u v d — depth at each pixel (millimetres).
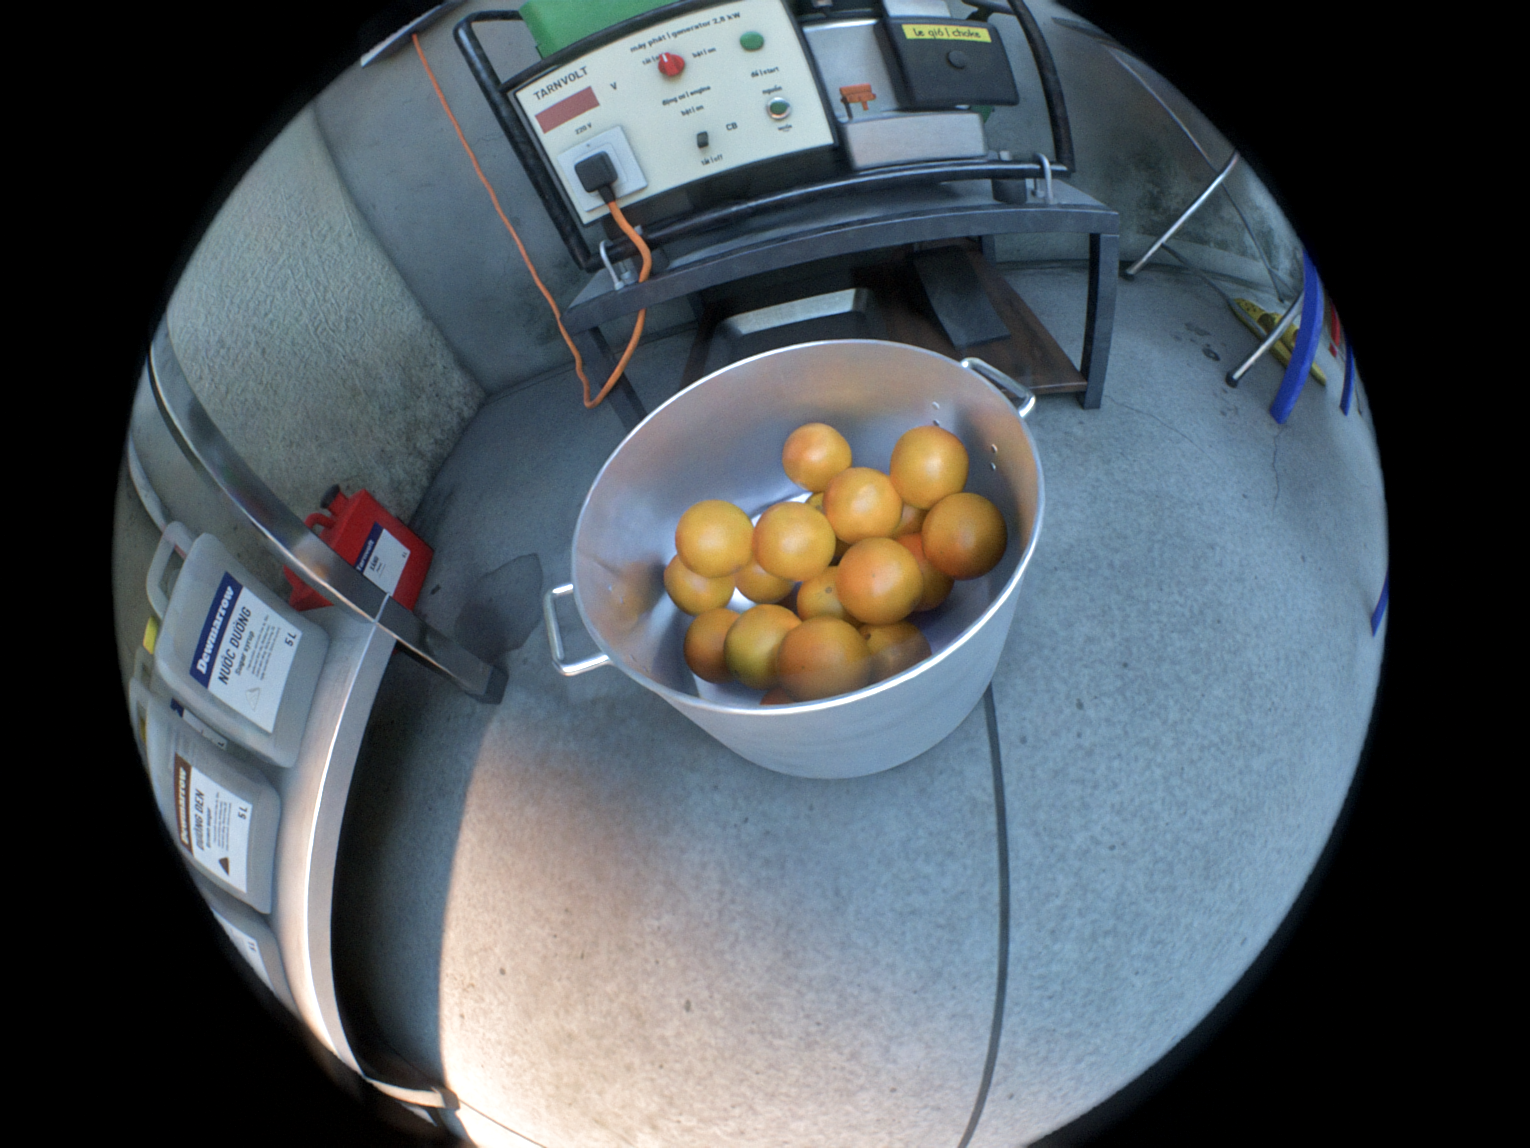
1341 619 242
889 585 367
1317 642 261
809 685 346
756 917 361
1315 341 243
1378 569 183
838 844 381
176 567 395
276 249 519
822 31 316
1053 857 309
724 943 352
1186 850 252
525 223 878
